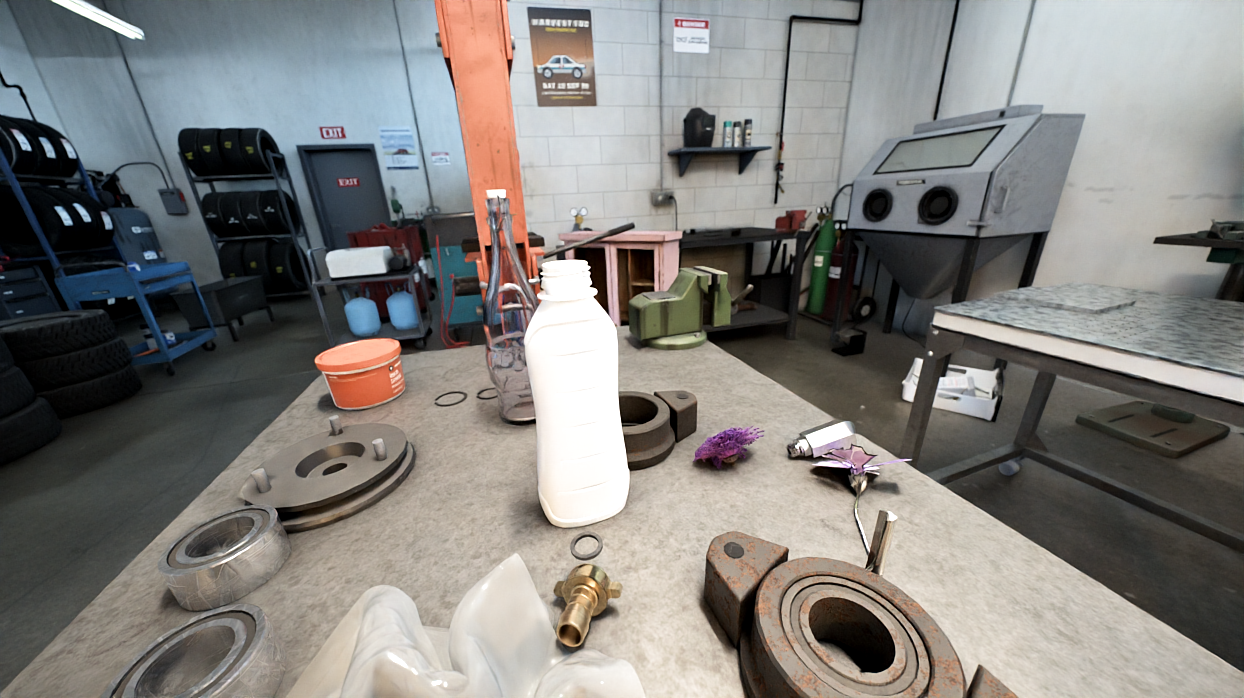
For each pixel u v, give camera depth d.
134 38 4.545
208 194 5.194
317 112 5.666
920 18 2.903
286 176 5.606
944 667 0.199
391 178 6.164
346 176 6.124
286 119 5.597
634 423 0.508
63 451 2.213
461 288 1.559
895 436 1.963
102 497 1.817
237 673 0.219
